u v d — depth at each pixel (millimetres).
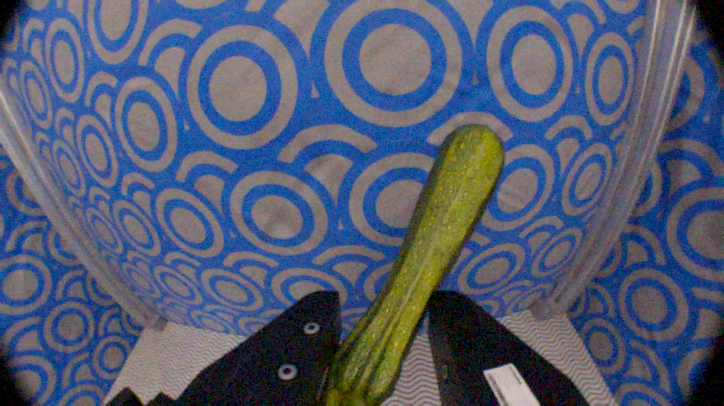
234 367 50
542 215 217
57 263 188
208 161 183
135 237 241
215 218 218
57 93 119
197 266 263
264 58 141
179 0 105
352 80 152
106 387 200
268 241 233
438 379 64
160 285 303
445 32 131
